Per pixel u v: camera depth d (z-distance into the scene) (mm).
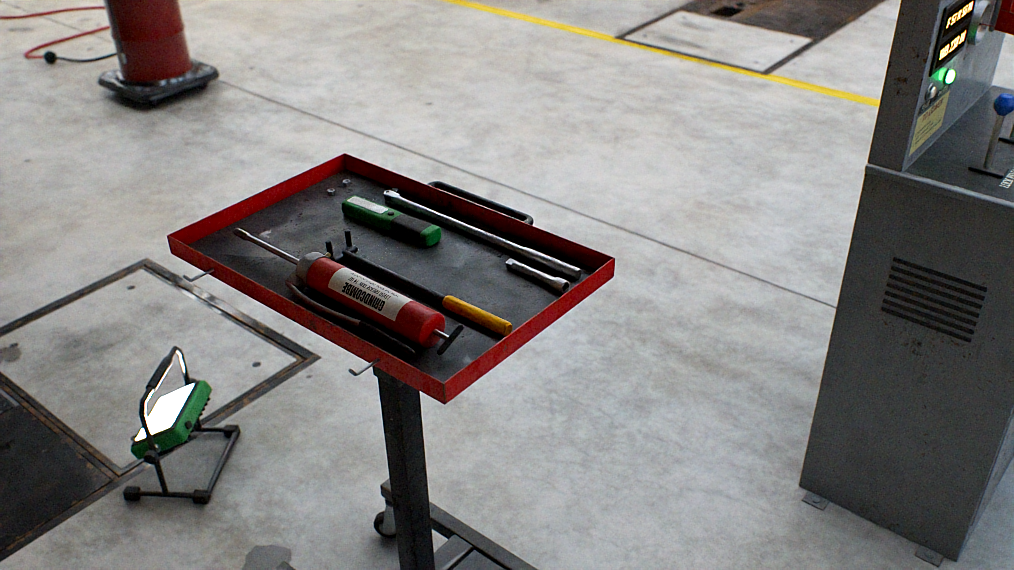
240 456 2683
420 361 1409
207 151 4366
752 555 2360
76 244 3682
